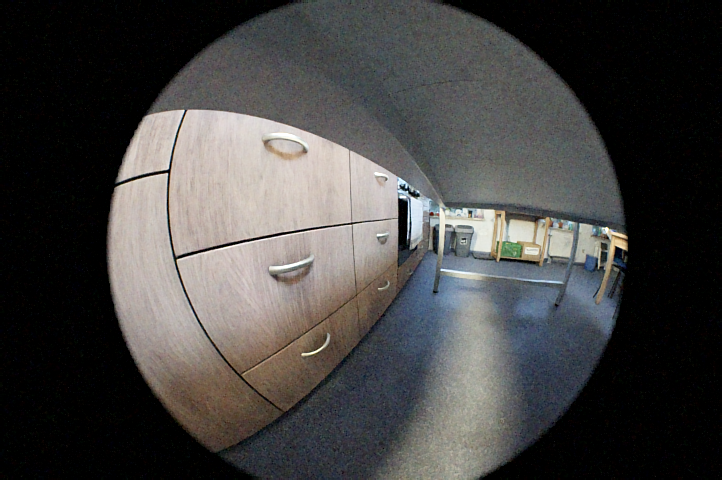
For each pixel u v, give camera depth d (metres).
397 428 0.222
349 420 0.261
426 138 0.130
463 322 0.714
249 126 0.149
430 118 0.091
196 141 0.079
